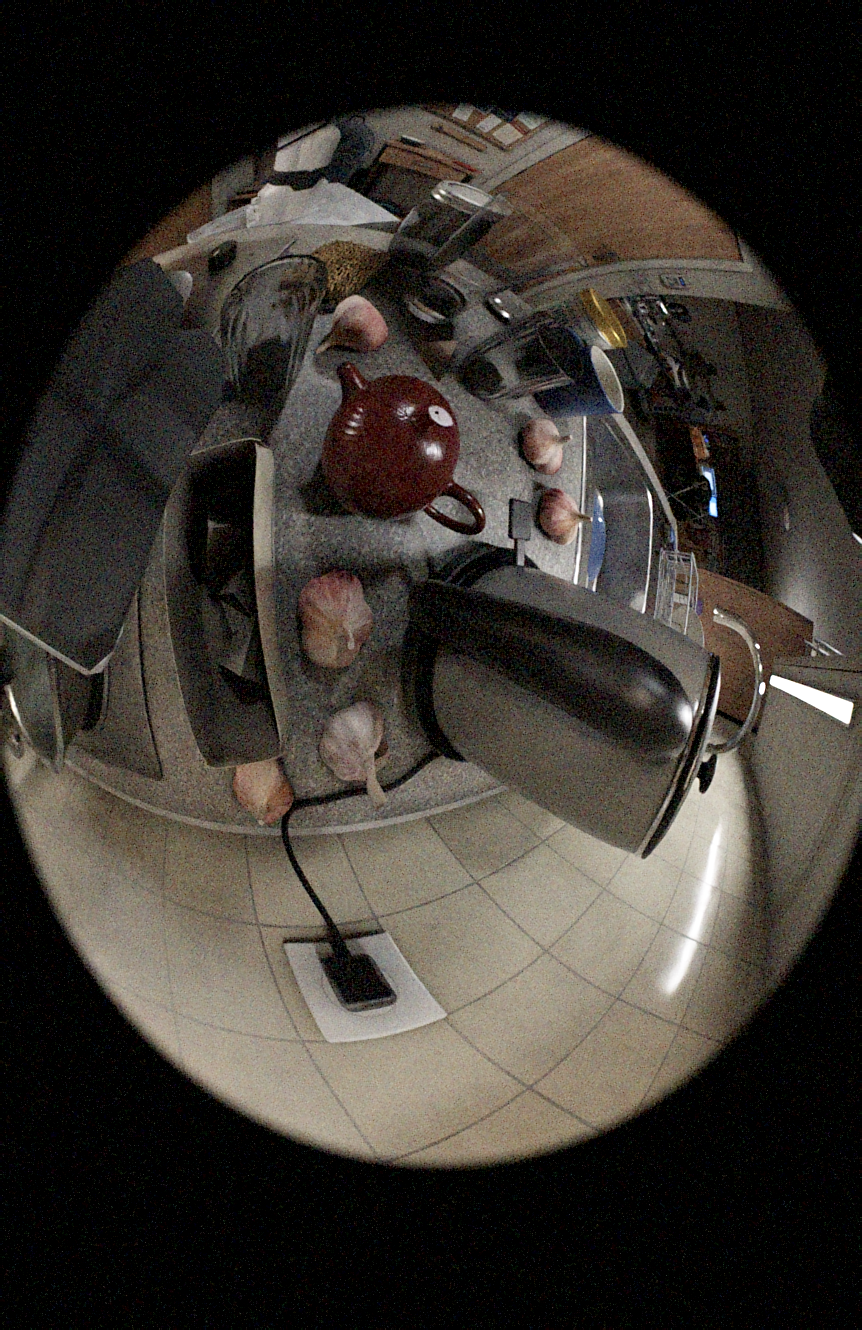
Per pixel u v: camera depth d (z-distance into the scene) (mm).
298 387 141
